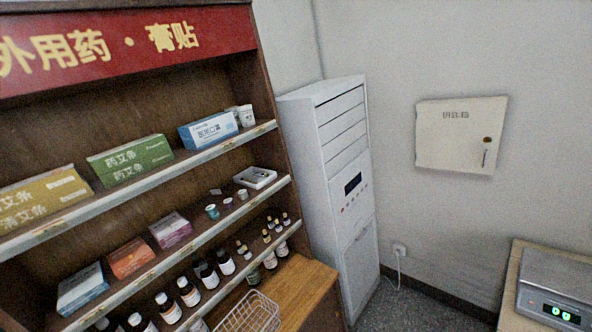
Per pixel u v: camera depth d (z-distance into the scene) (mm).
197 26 694
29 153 671
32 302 631
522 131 1012
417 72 1179
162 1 612
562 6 796
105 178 655
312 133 1104
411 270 1827
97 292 666
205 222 884
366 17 1221
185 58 685
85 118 744
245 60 932
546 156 996
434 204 1443
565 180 991
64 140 718
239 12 781
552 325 847
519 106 982
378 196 1712
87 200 613
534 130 985
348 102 1240
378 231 1876
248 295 1227
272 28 1211
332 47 1424
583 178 951
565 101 889
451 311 1697
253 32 830
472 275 1490
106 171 650
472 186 1249
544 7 822
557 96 897
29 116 660
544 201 1071
